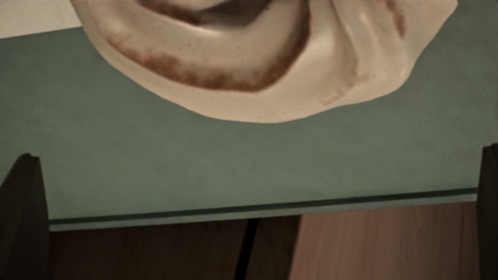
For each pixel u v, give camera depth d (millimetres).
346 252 467
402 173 307
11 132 324
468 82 281
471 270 809
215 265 403
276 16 247
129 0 243
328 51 245
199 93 258
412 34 240
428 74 281
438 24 246
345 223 470
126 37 252
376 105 292
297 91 254
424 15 239
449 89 283
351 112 295
